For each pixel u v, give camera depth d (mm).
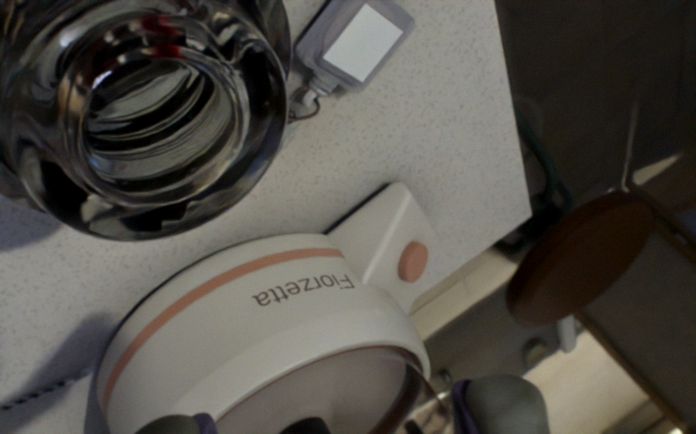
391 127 307
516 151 370
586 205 1350
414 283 347
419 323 2527
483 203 388
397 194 321
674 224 2473
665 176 2747
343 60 251
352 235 320
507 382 110
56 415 324
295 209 312
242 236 306
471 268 2447
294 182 299
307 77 264
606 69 2048
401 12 256
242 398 263
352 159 308
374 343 287
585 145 2279
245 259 294
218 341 272
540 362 3358
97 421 343
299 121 277
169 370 274
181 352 275
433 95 307
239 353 268
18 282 260
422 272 339
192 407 265
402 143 318
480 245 418
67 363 304
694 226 2490
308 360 269
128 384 286
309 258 303
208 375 266
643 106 2299
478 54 304
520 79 1875
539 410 105
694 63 2280
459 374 3038
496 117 341
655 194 2814
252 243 301
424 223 337
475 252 420
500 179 380
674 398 2377
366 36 249
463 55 300
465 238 403
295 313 278
